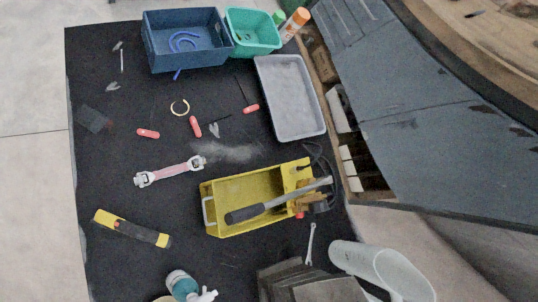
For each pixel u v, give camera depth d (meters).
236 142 0.877
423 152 1.151
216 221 0.684
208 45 0.990
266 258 0.749
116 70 0.948
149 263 0.751
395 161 1.239
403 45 1.168
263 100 0.930
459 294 1.497
